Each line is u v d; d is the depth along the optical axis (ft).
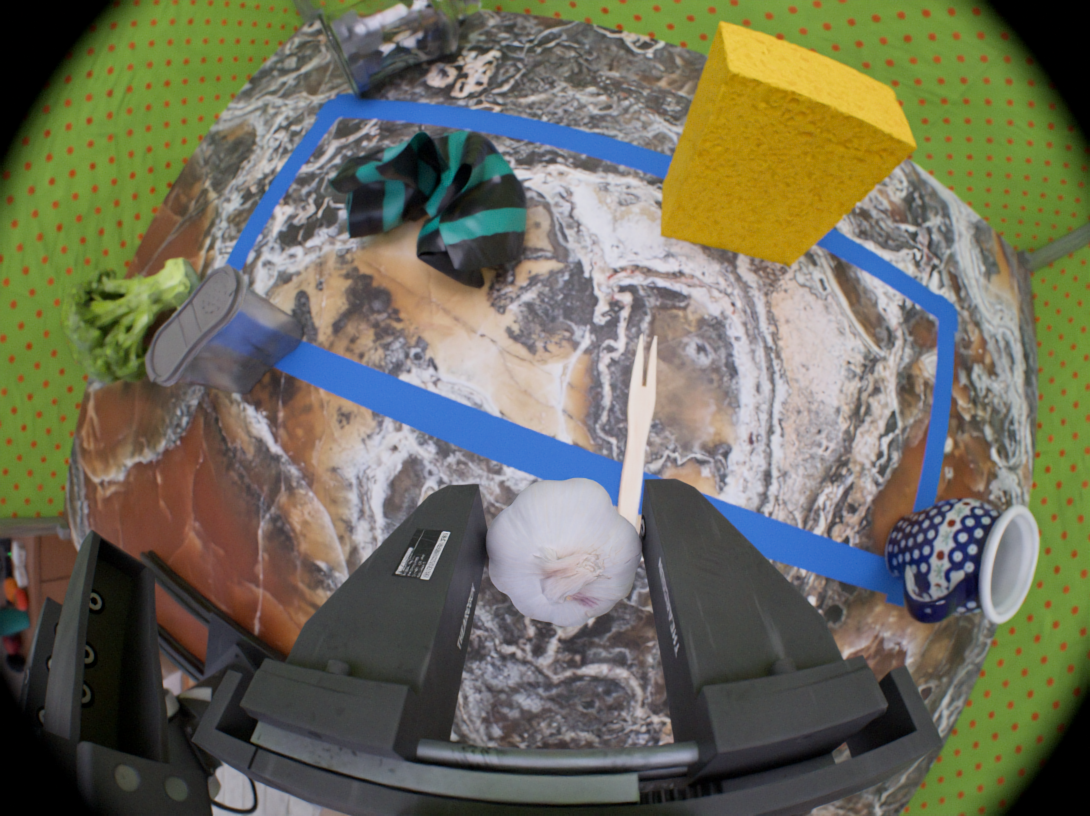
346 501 1.065
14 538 1.421
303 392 1.106
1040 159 0.659
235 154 1.250
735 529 0.331
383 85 1.259
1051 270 0.963
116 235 1.070
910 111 0.973
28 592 1.364
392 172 0.838
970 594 0.612
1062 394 0.895
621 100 1.216
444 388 1.097
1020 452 1.024
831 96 0.518
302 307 1.140
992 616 0.542
